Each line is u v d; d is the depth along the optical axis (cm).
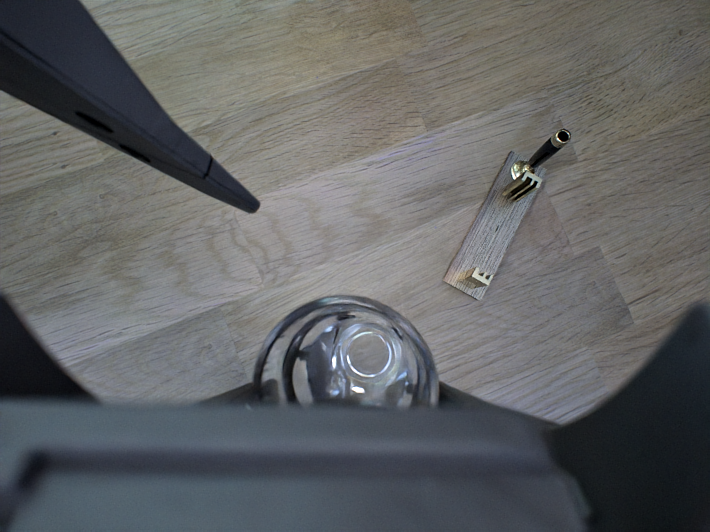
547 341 46.5
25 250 44.5
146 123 10.7
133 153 13.1
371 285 46.1
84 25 9.1
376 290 46.1
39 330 43.8
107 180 45.7
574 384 46.2
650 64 50.4
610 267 47.7
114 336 44.2
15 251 44.5
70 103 10.7
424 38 49.2
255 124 47.1
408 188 47.4
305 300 45.5
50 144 45.7
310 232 46.3
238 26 48.1
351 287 45.9
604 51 50.2
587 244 47.8
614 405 5.2
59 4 8.7
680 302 47.7
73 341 43.9
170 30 47.7
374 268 46.3
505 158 48.3
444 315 46.2
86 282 44.5
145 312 44.6
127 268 44.9
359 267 46.2
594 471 5.6
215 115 47.0
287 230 46.2
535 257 47.3
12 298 44.0
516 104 49.0
